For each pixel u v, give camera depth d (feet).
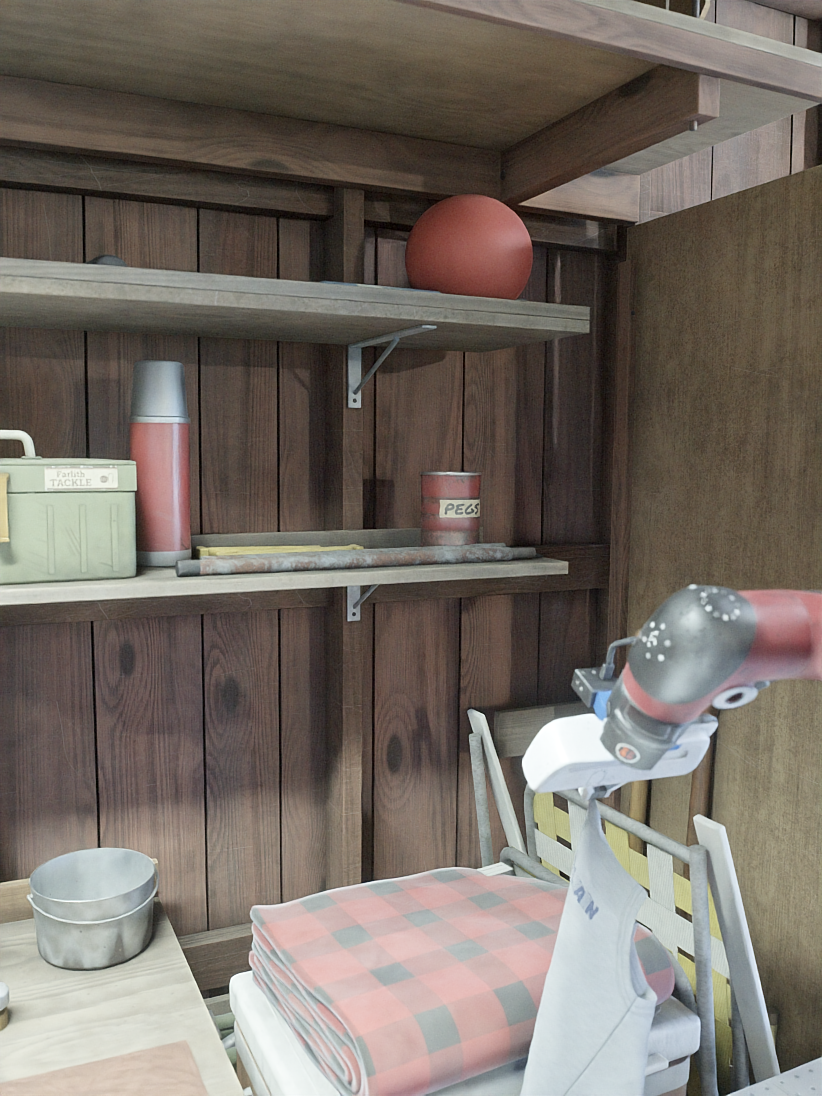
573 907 3.399
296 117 4.830
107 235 4.906
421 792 6.034
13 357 4.770
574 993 3.400
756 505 5.019
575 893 3.400
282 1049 3.783
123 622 5.136
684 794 5.614
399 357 5.678
